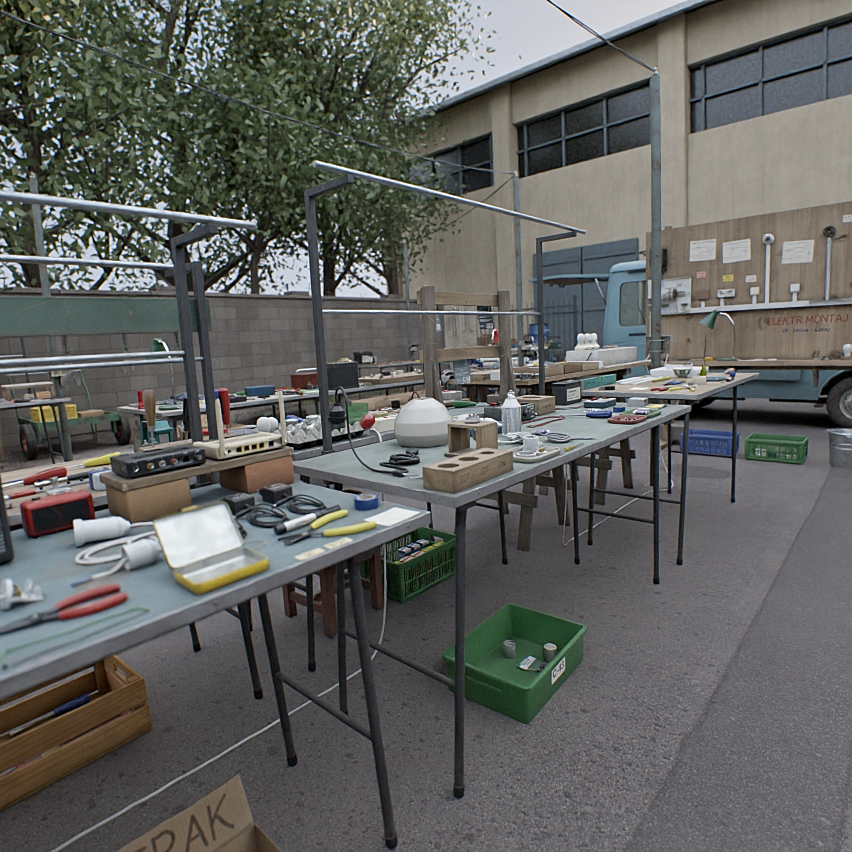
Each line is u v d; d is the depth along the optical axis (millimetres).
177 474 1037
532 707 1469
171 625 641
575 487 2403
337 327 10461
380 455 1452
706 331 4542
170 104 8687
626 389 2534
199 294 1320
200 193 8904
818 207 3894
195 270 1309
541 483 3020
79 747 1339
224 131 9160
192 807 944
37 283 8006
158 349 3086
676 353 4732
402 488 1126
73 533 948
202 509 802
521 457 1284
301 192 9170
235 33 9987
